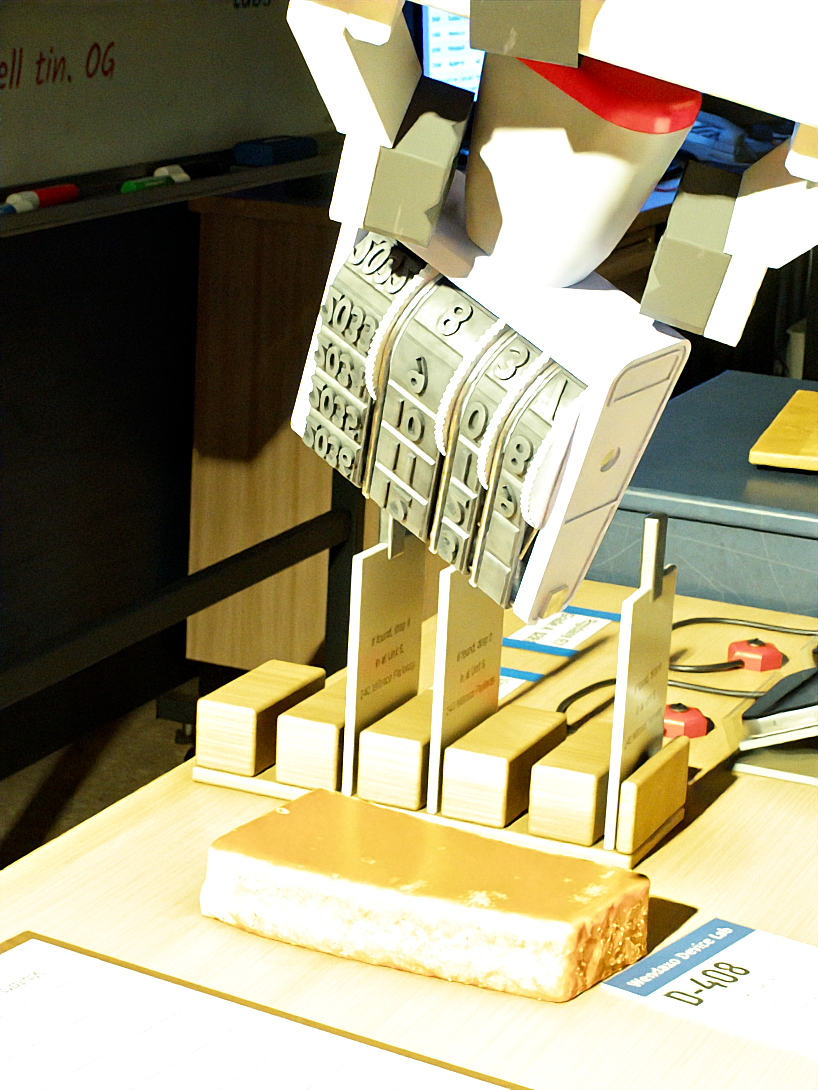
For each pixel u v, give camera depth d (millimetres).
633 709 893
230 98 3001
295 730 932
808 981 808
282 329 3878
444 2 326
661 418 1397
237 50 2998
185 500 4077
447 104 365
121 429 3857
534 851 833
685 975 808
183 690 4109
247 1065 725
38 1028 740
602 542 1257
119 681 3961
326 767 931
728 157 4631
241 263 3882
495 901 794
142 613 2983
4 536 3601
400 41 361
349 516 3472
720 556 1234
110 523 3870
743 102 327
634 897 809
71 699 3834
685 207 360
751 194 359
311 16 341
